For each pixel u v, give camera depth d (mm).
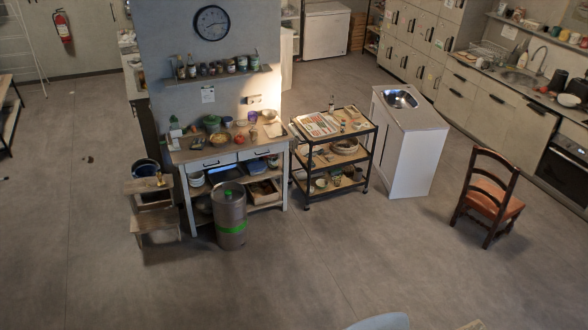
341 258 3326
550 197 4073
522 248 3488
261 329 2782
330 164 3592
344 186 3836
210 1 2768
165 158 3350
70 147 4478
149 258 3250
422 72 5593
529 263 3353
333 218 3710
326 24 6487
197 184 3191
